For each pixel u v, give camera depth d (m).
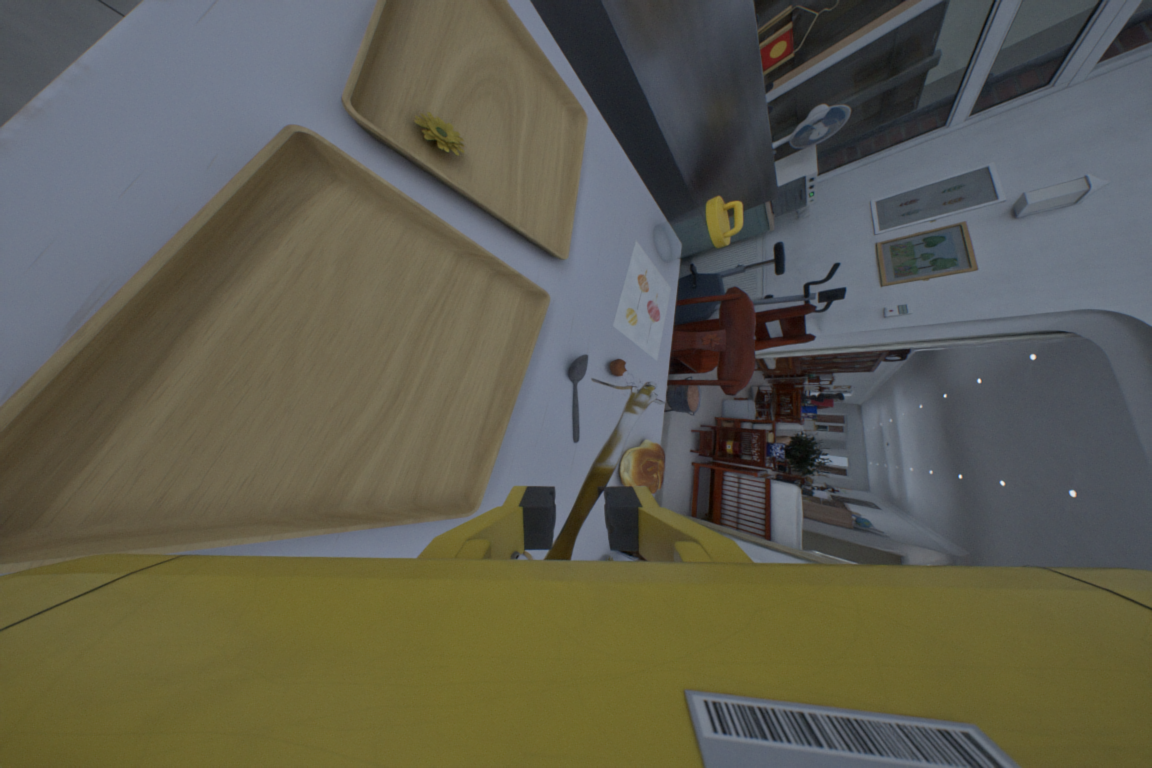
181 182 0.160
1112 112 1.417
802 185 2.068
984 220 1.581
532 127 0.371
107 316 0.131
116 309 0.133
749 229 2.220
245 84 0.180
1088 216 1.358
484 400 0.302
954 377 3.992
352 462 0.214
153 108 0.154
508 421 0.303
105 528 0.138
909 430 5.928
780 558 1.789
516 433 0.335
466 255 0.290
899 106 2.490
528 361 0.328
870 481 10.266
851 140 2.109
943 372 4.312
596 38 0.522
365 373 0.222
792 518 2.310
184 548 0.145
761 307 2.214
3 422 0.114
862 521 4.640
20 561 0.115
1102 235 1.315
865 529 4.653
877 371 7.104
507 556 0.072
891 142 2.014
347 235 0.216
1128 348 1.265
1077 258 1.338
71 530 0.132
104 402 0.139
